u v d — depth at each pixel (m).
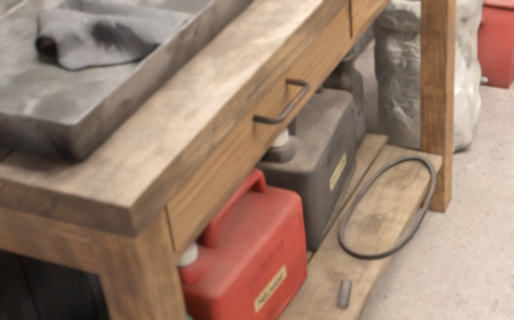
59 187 0.866
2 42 1.099
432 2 1.950
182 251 1.052
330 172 1.882
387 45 2.260
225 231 1.605
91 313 1.700
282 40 1.109
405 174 2.095
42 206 0.882
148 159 0.906
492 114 2.611
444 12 1.955
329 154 1.861
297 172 1.767
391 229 1.938
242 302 1.555
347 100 1.967
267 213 1.649
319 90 1.977
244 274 1.544
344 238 1.912
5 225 1.028
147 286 0.981
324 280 1.809
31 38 1.107
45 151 0.898
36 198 0.878
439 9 1.955
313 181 1.784
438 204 2.236
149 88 0.985
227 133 1.012
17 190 0.881
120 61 1.053
